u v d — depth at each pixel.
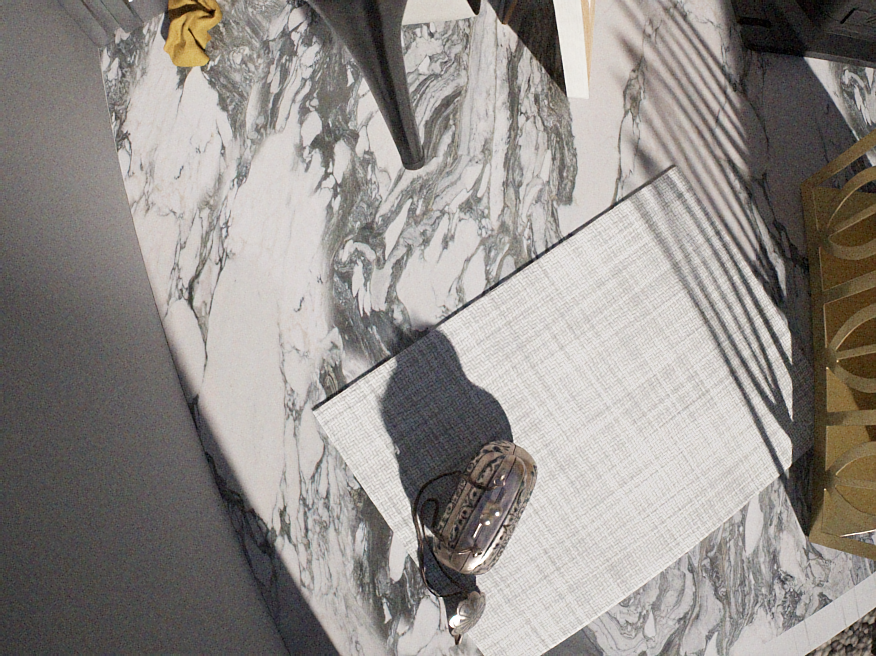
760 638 0.402
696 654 0.402
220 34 0.455
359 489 0.417
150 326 0.406
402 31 0.454
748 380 0.422
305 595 0.408
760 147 0.444
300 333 0.428
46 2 0.355
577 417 0.420
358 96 0.448
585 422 0.420
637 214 0.436
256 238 0.436
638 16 0.456
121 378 0.335
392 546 0.412
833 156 0.443
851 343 0.423
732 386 0.422
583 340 0.426
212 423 0.421
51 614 0.187
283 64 0.451
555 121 0.445
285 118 0.446
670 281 0.430
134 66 0.453
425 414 0.421
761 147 0.444
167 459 0.355
